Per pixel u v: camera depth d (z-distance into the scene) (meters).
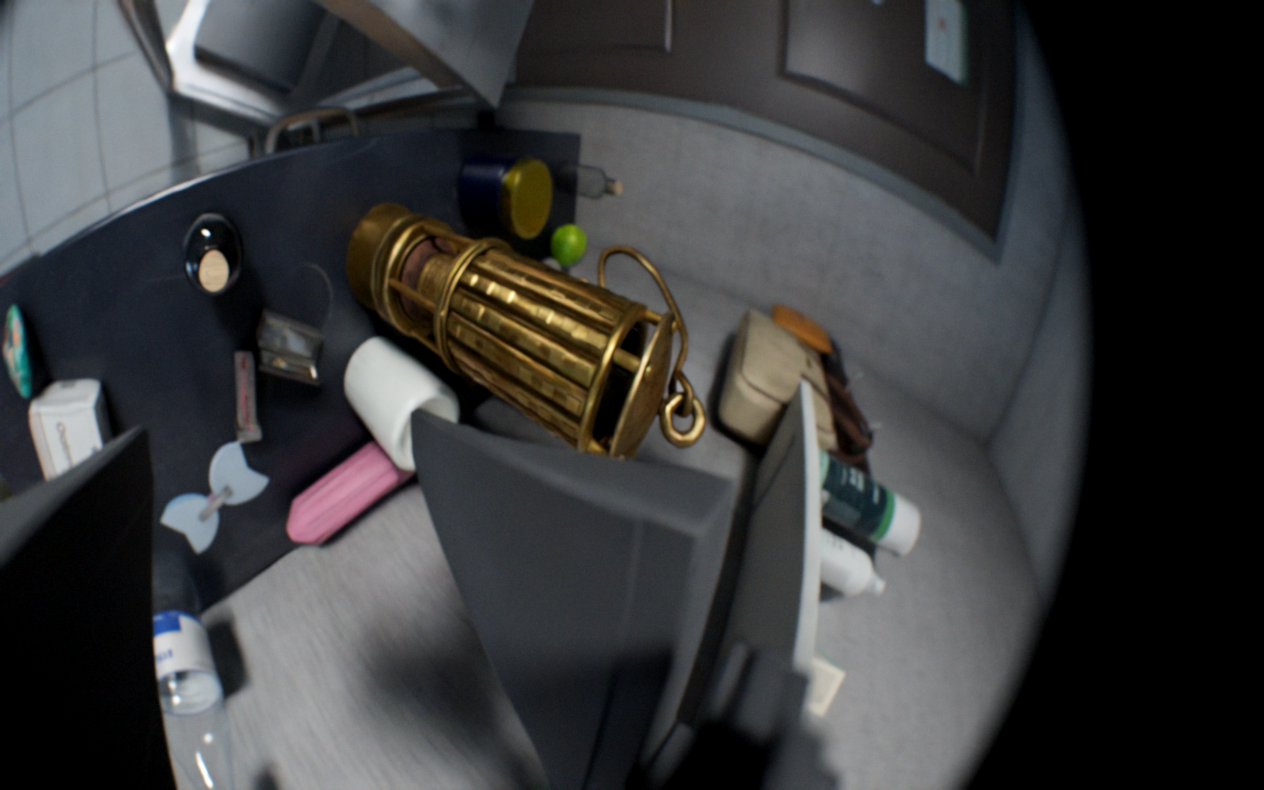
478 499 0.065
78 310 0.092
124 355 0.129
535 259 0.500
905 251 0.479
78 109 0.246
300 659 0.217
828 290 0.693
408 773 0.162
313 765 0.146
